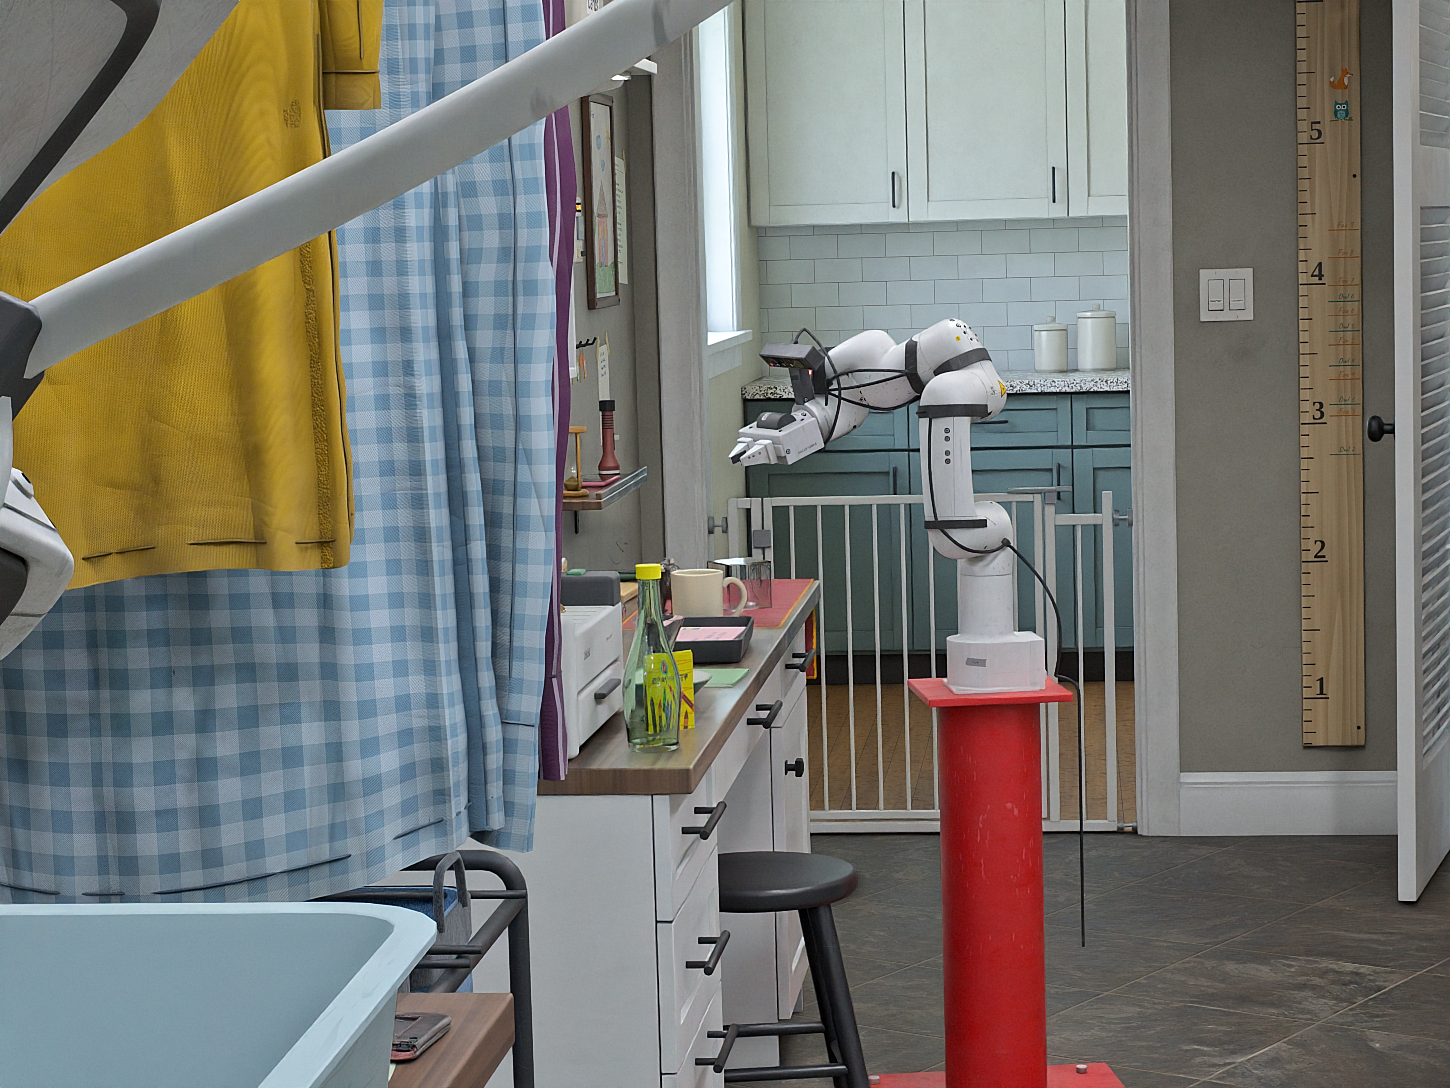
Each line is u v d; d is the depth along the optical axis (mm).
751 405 9179
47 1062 1123
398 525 1868
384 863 1875
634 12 334
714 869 3984
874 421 9153
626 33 334
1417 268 6057
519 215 1842
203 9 285
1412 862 6111
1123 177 9265
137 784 1897
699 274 6897
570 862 3573
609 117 6517
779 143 9367
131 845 1903
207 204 1763
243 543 1778
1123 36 9222
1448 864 6512
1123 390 9073
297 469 1776
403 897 2713
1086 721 8508
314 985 1114
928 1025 5322
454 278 1858
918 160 9317
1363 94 6698
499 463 1871
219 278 331
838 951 4387
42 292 1769
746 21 9330
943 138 9311
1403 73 5957
